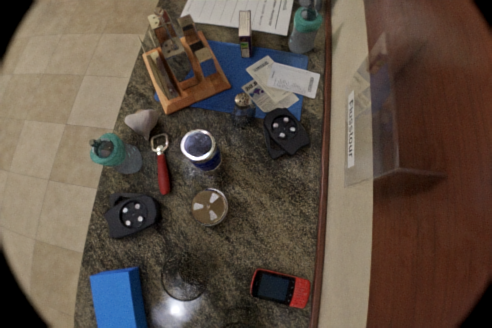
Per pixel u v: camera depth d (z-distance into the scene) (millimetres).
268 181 501
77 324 413
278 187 498
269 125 509
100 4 1788
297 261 459
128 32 1698
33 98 1545
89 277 441
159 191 492
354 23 431
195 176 502
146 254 458
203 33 603
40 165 1411
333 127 505
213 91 539
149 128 501
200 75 540
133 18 1737
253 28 605
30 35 1720
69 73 1600
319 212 478
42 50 1666
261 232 473
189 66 469
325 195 484
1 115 1509
